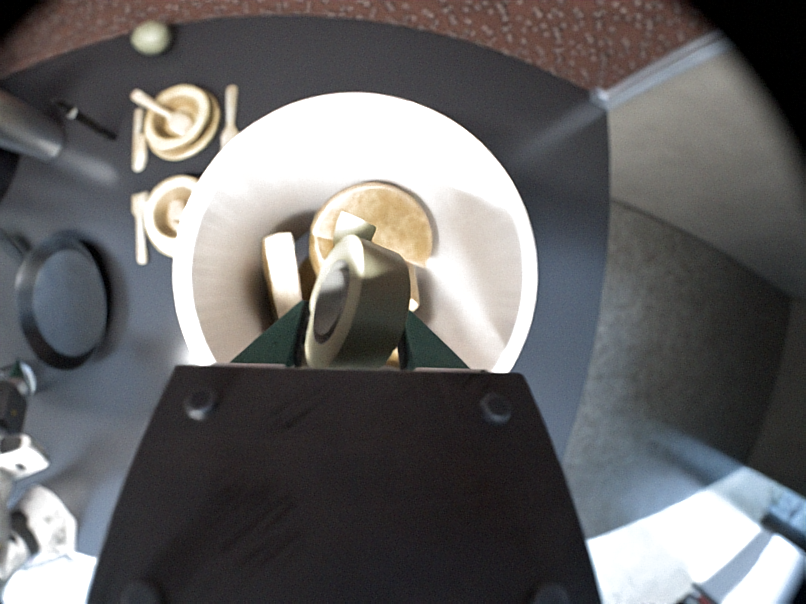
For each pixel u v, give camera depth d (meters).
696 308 1.495
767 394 2.045
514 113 0.396
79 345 0.410
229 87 0.338
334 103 0.162
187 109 0.335
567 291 0.490
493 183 0.191
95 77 0.290
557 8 0.229
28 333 0.371
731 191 0.679
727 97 0.303
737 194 0.673
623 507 1.897
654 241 1.326
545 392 0.538
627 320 1.434
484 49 0.358
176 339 0.438
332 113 0.169
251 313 0.302
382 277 0.092
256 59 0.334
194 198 0.167
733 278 1.490
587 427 1.586
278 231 0.333
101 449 0.469
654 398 1.627
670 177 0.812
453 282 0.327
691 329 1.533
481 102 0.388
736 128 0.375
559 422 0.562
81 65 0.274
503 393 0.057
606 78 0.334
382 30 0.338
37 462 0.237
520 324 0.217
